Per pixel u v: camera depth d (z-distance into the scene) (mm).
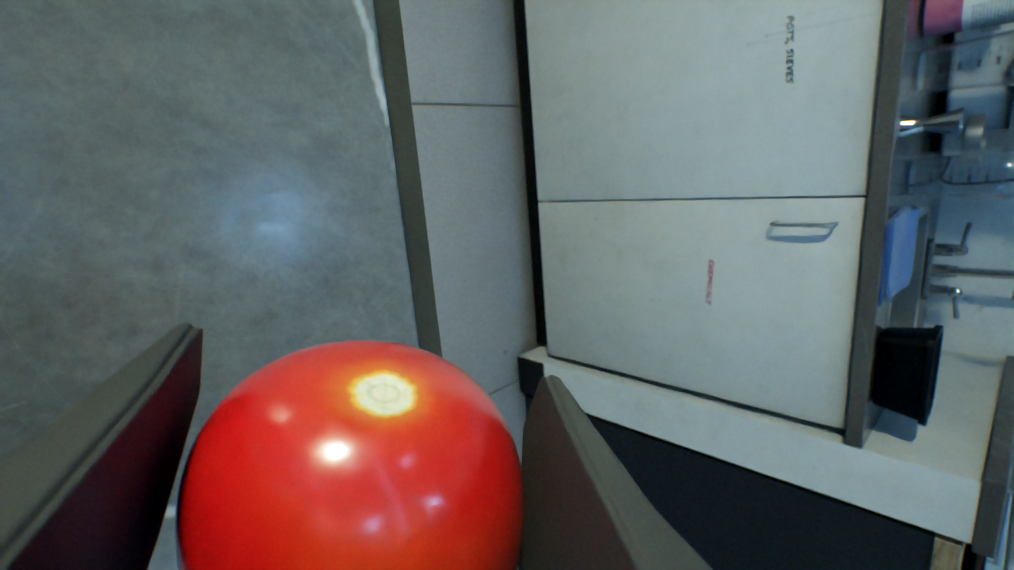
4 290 126
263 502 54
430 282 224
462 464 63
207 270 157
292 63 167
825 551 1081
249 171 162
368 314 198
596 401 1428
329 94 176
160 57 142
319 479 55
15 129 124
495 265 1491
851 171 901
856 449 983
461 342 1436
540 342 1661
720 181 1065
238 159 159
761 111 980
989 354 1322
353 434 58
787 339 1045
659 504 1367
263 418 59
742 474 1175
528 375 1594
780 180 984
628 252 1263
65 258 133
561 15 1239
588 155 1279
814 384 1028
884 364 939
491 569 66
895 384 933
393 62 198
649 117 1142
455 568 60
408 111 206
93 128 134
